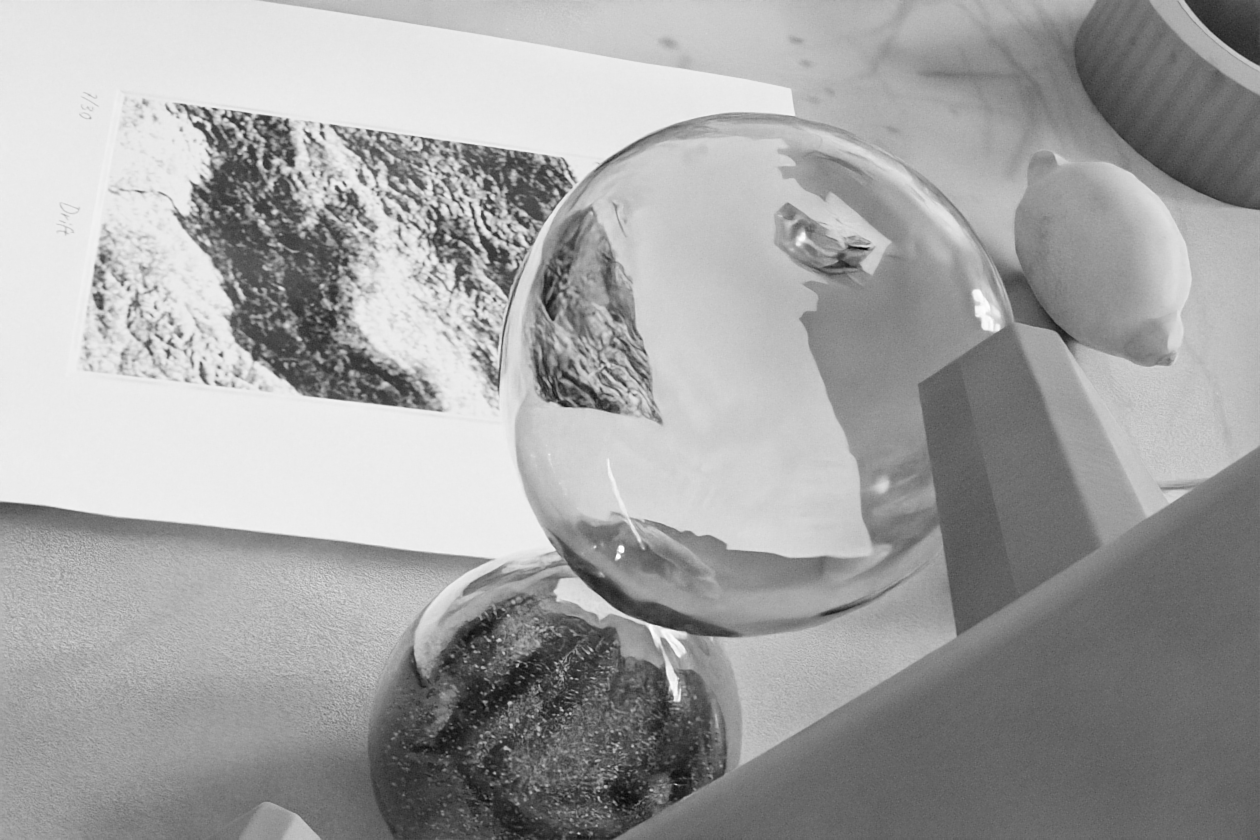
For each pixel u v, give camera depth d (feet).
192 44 1.598
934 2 2.000
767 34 1.865
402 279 1.497
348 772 1.204
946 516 0.269
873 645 1.399
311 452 1.356
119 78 1.551
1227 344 1.767
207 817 1.152
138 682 1.199
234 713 1.206
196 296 1.424
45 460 1.273
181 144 1.524
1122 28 1.902
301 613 1.272
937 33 1.961
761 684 1.346
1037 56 1.993
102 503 1.259
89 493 1.262
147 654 1.215
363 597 1.296
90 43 1.565
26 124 1.486
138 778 1.155
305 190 1.531
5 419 1.291
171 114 1.543
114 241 1.435
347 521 1.317
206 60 1.593
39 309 1.370
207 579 1.267
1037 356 0.315
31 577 1.225
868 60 1.888
